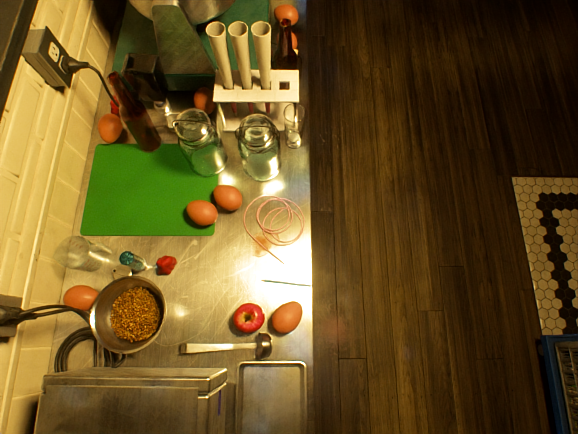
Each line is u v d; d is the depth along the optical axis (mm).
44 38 722
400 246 1836
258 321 787
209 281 866
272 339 827
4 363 669
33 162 763
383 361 1663
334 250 1825
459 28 2292
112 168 951
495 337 1702
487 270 1803
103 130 931
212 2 820
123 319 803
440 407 1604
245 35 713
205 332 829
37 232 772
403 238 1849
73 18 898
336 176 1951
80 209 917
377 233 1855
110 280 862
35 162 770
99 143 977
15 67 413
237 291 859
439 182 1950
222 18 1011
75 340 818
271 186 945
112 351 743
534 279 1792
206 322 836
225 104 1007
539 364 1666
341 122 2056
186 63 911
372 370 1650
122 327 802
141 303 818
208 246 892
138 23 1002
